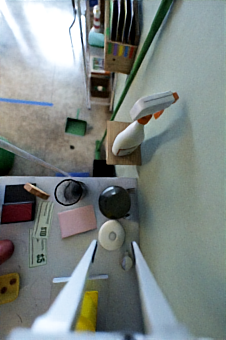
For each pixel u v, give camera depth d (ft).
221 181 0.539
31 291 1.272
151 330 0.257
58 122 4.796
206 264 0.604
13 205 1.366
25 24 5.458
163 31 1.076
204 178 0.626
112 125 1.599
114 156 1.517
